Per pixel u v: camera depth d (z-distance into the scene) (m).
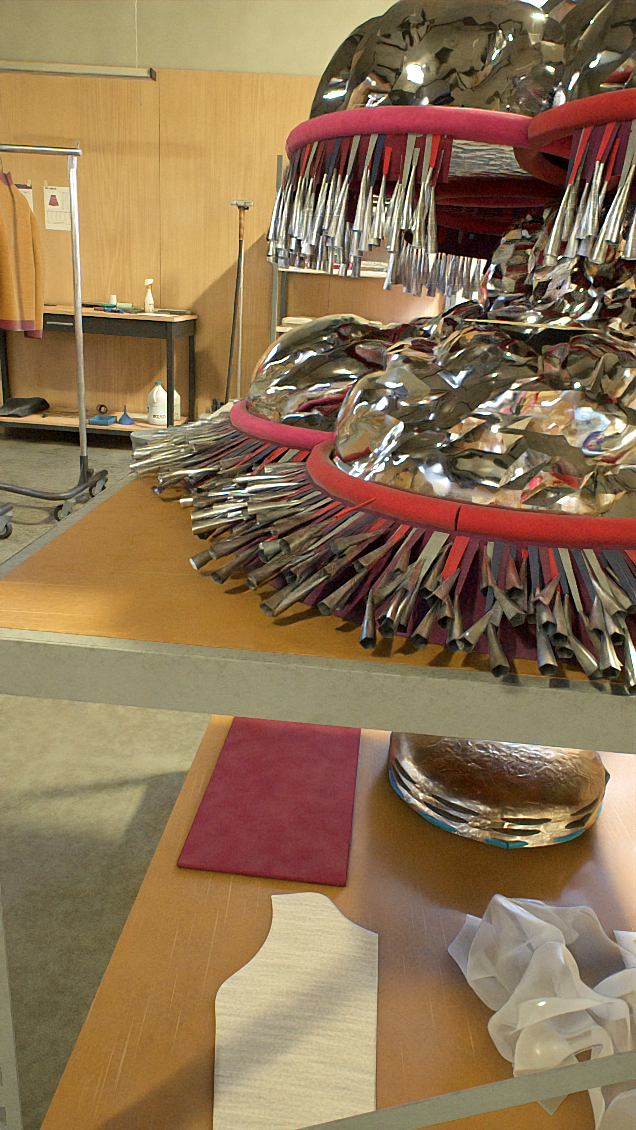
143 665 0.557
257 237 5.558
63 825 1.754
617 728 0.544
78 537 0.778
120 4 5.161
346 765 1.583
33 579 0.667
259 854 1.322
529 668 0.566
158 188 5.503
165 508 0.894
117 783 1.911
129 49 5.243
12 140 5.473
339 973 1.110
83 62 5.290
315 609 0.644
